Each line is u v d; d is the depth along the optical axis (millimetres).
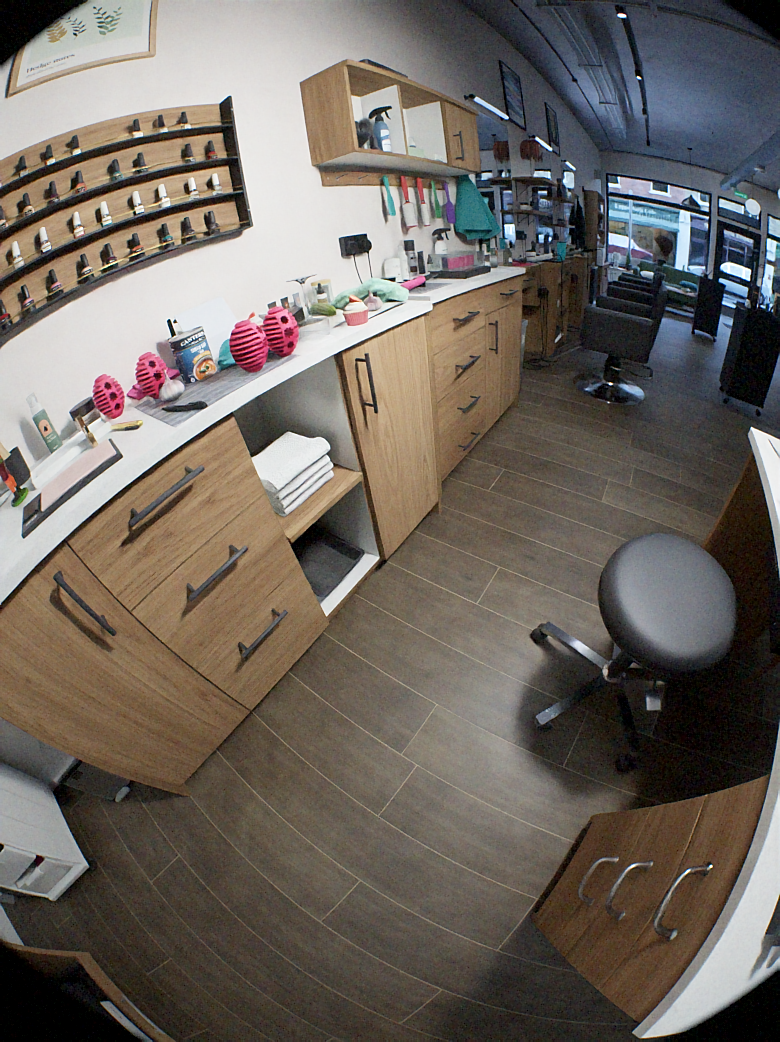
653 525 1396
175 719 693
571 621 1141
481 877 588
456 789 796
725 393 2316
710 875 146
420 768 854
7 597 327
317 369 894
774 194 2444
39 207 334
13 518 427
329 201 1060
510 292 1537
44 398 585
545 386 2471
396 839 699
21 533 368
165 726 668
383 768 862
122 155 432
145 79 296
